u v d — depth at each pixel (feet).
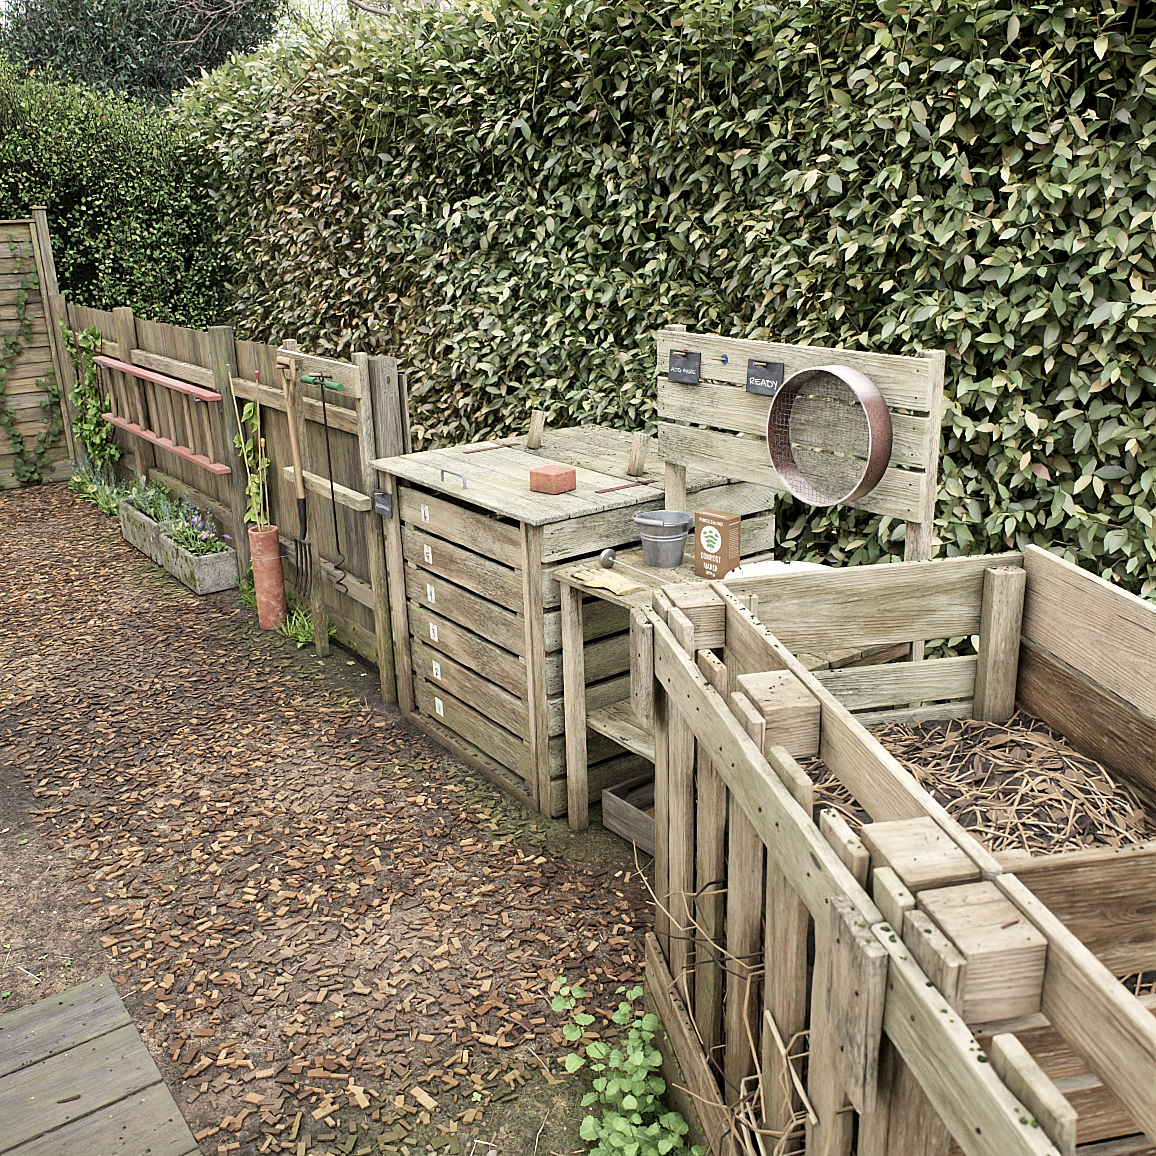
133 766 12.824
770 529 12.187
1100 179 10.782
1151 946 4.404
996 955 3.708
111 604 18.200
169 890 10.405
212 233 29.245
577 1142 7.470
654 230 16.646
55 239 27.802
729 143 14.289
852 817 6.243
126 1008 8.897
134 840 11.283
